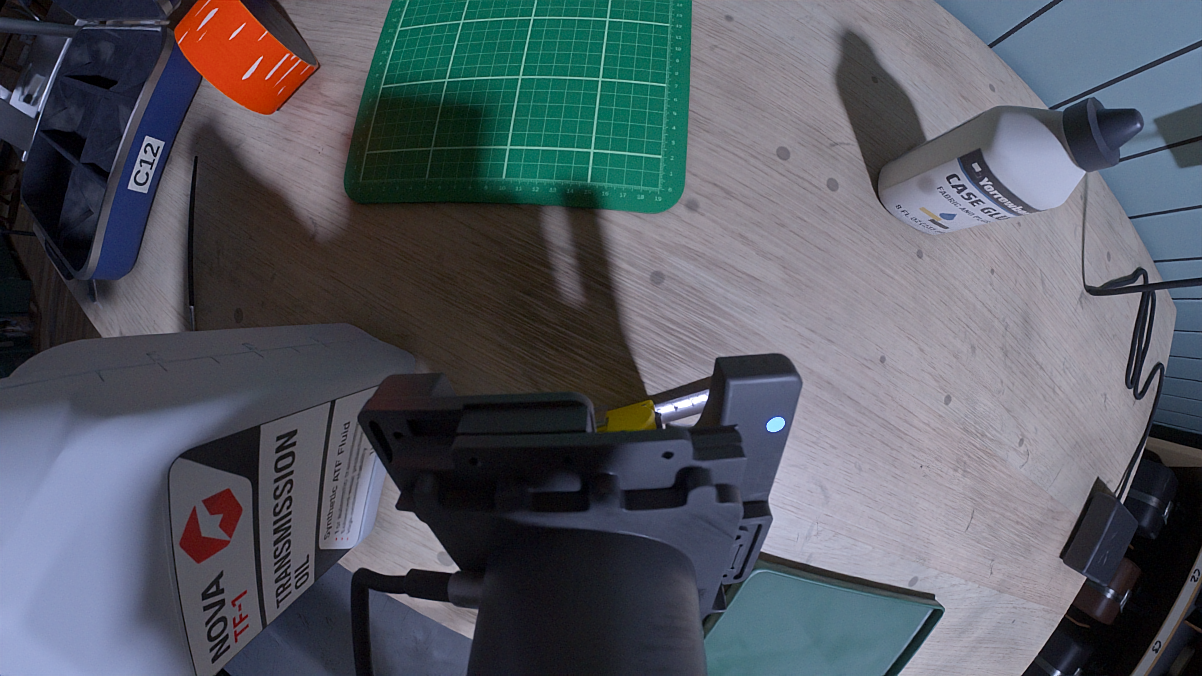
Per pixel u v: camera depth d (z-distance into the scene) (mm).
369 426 93
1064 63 167
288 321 233
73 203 184
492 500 85
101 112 172
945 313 227
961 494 236
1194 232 148
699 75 220
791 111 220
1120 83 134
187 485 76
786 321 230
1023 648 251
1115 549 201
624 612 69
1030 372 229
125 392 61
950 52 212
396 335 233
